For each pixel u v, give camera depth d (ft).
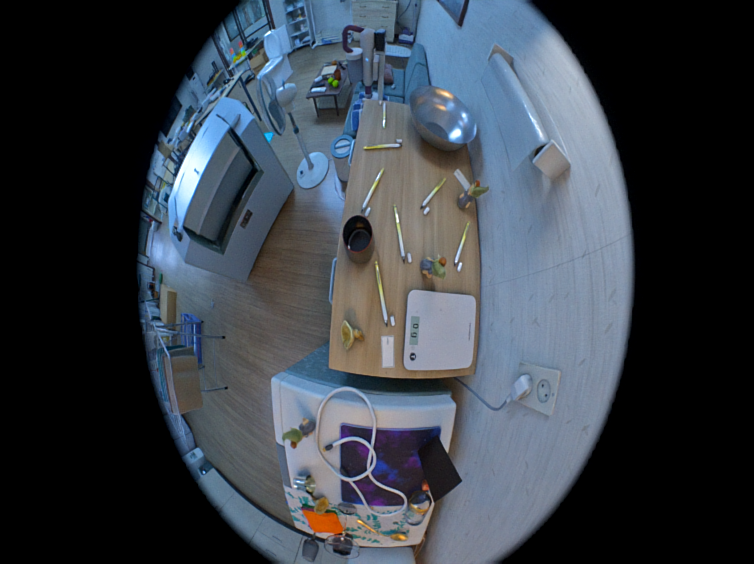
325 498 0.992
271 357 3.783
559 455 0.252
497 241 1.321
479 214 1.655
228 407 3.223
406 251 1.536
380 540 0.891
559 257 0.609
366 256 1.352
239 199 3.440
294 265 4.221
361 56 1.808
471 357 1.372
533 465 0.411
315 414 1.185
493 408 0.926
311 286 4.177
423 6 3.664
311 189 4.579
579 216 0.426
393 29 5.521
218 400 3.171
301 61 5.892
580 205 0.408
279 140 4.835
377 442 1.176
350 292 1.450
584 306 0.385
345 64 4.457
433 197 1.641
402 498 1.063
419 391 1.577
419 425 1.231
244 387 3.494
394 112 1.805
